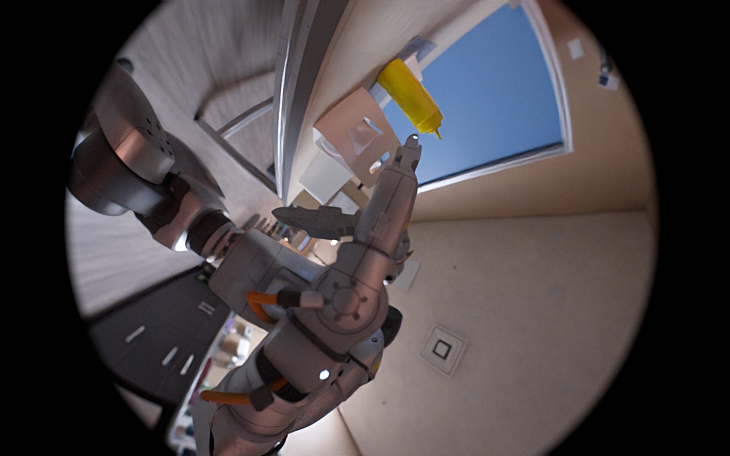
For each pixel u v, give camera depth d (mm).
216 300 1286
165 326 526
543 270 882
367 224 105
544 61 189
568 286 623
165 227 111
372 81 229
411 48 178
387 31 98
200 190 153
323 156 425
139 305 431
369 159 282
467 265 1635
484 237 1664
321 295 78
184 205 129
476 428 449
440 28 154
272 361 59
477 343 984
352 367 129
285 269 185
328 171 455
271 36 415
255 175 647
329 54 86
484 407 544
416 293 1954
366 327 75
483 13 154
